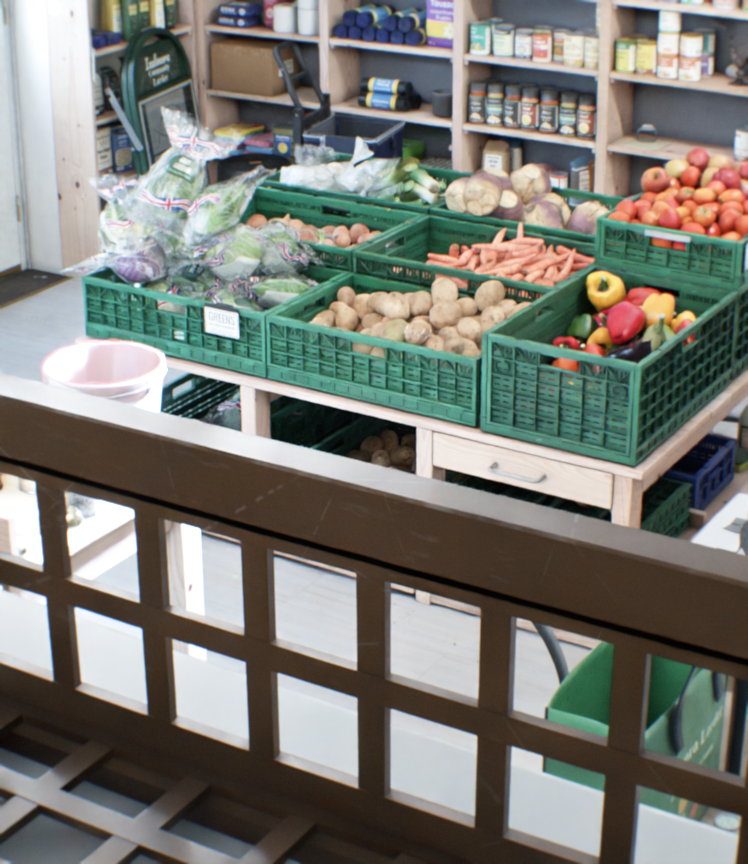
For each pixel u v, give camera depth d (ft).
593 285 14.651
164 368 10.526
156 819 1.687
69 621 1.800
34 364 19.749
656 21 20.184
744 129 19.561
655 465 13.280
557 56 20.503
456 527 1.497
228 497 1.622
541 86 20.849
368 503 1.538
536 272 15.180
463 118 21.221
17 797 1.719
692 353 13.794
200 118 22.900
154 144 21.863
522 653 13.910
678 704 7.307
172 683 1.759
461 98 21.087
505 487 16.054
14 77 21.888
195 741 1.760
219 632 1.689
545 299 14.183
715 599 1.388
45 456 1.731
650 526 14.558
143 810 1.765
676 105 20.420
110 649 2.060
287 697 1.962
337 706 1.948
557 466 13.466
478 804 1.594
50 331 20.728
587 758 1.510
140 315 15.568
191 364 15.160
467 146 21.453
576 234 15.791
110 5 21.741
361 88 22.033
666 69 19.601
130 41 21.549
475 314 14.781
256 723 1.707
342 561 1.577
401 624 14.351
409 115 21.637
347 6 22.023
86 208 22.039
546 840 1.629
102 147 21.994
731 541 8.646
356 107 22.052
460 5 20.651
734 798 1.444
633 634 1.441
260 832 1.699
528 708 13.170
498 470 13.615
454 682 13.523
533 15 21.007
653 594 1.417
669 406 13.497
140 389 10.317
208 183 23.100
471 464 13.895
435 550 1.518
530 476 13.632
